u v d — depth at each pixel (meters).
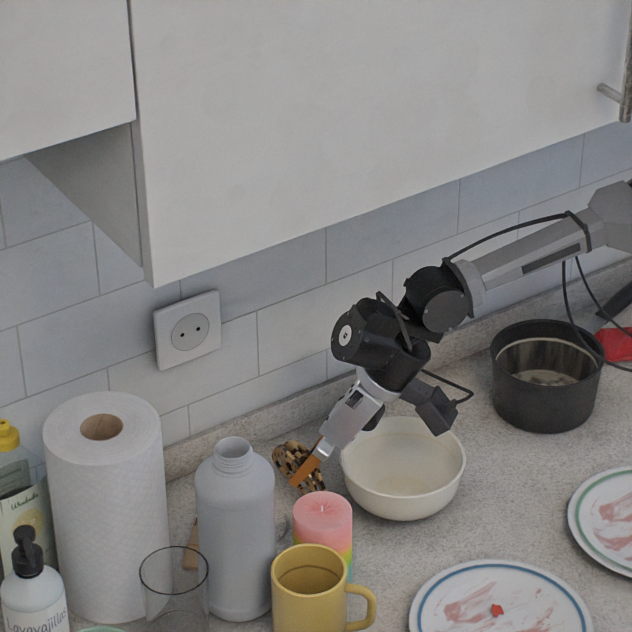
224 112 1.445
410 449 2.106
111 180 1.493
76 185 1.569
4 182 1.762
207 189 1.476
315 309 2.110
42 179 1.787
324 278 2.092
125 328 1.951
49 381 1.927
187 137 1.436
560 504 2.067
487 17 1.562
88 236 1.857
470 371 2.281
